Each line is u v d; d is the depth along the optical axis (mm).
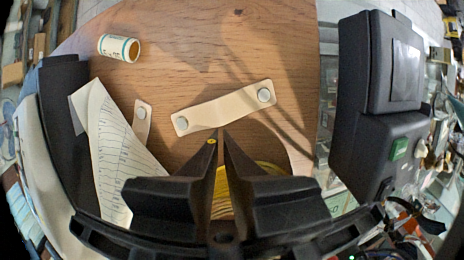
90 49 139
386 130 87
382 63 91
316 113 173
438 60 126
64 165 87
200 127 166
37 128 53
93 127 116
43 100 61
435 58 134
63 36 697
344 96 146
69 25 702
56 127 82
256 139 177
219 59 155
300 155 185
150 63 152
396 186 100
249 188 54
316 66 159
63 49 129
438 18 810
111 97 158
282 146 181
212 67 156
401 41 86
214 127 161
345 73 141
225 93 163
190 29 146
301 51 155
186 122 164
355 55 121
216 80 160
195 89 161
